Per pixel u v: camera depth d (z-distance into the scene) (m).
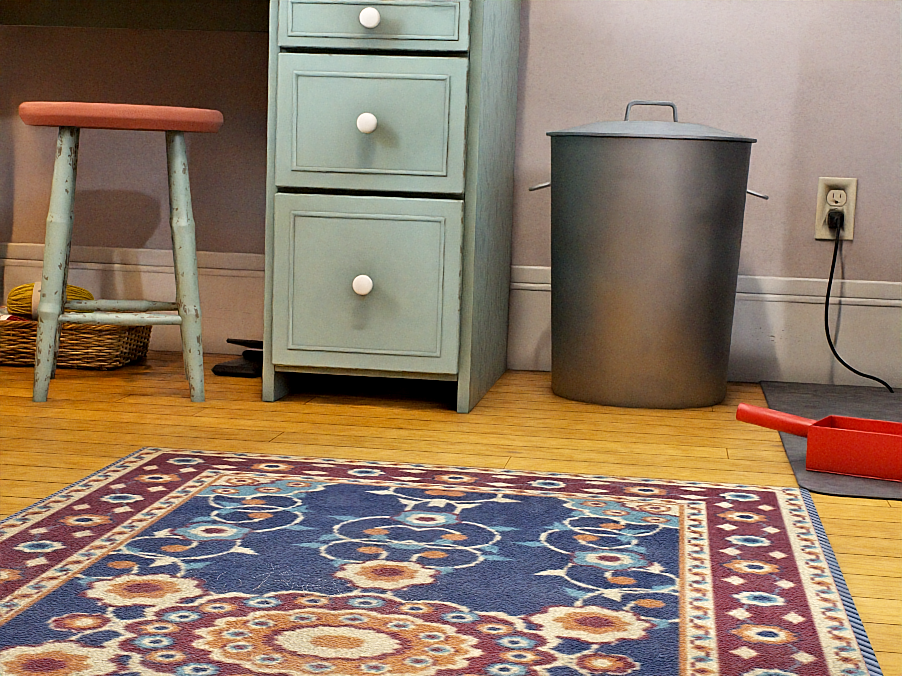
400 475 1.891
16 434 2.106
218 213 3.010
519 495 1.801
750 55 2.833
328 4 2.352
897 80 2.801
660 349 2.508
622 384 2.523
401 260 2.380
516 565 1.486
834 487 1.916
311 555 1.497
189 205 2.418
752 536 1.640
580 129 2.527
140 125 2.341
